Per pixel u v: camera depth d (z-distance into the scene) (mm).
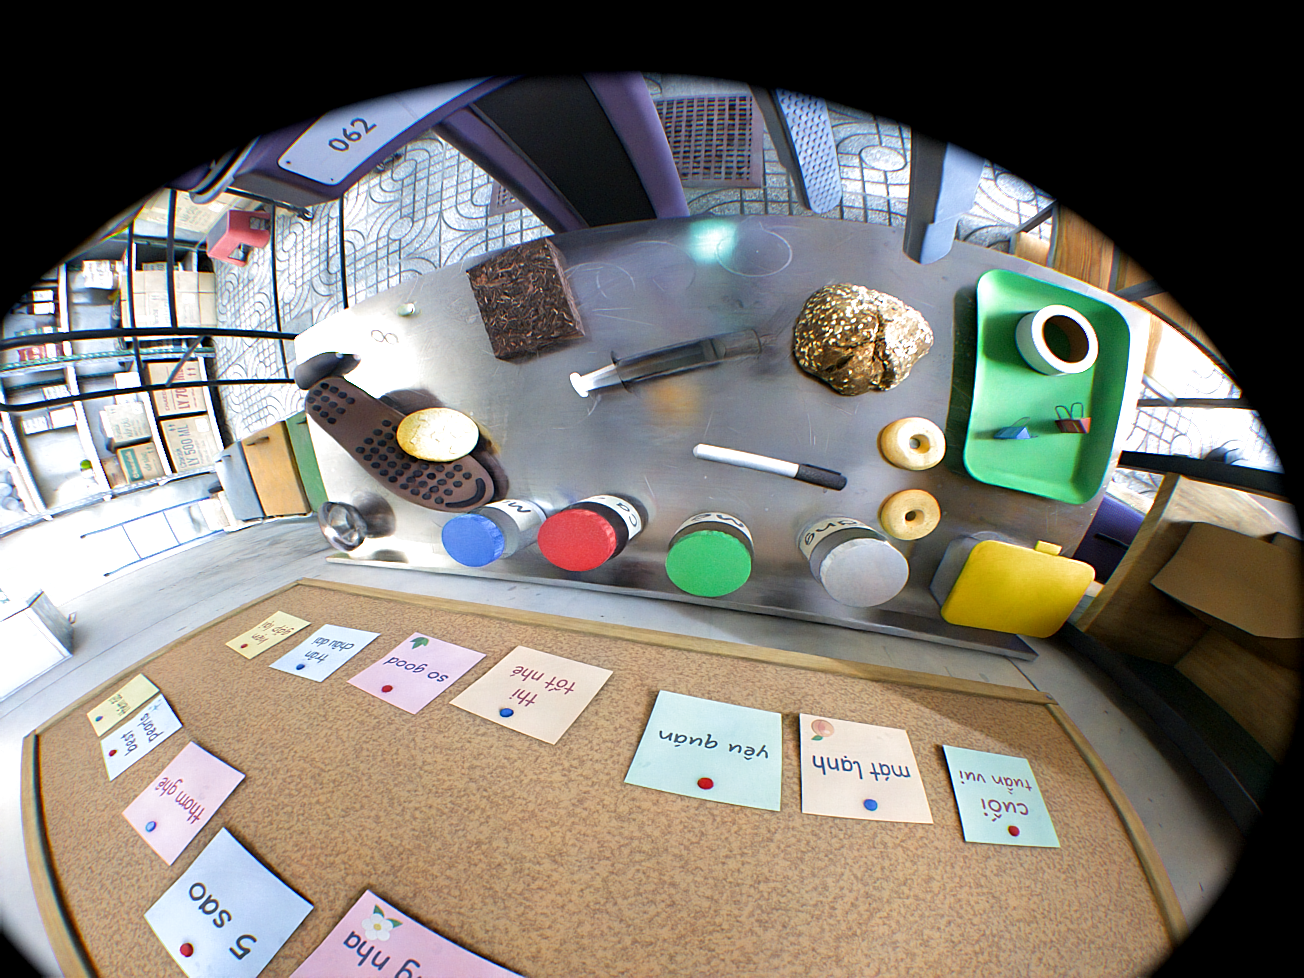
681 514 329
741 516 309
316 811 122
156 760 122
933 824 107
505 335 225
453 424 303
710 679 222
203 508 1478
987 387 137
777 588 347
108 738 123
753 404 233
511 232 478
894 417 195
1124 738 115
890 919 71
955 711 175
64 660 209
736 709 192
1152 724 111
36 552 623
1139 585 146
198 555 727
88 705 145
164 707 161
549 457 327
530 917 90
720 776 151
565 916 91
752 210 307
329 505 443
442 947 73
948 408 168
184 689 188
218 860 81
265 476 768
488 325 220
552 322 209
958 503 217
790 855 109
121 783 98
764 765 155
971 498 208
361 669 228
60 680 174
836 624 300
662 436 280
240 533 1004
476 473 338
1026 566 178
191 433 1145
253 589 415
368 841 113
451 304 219
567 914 92
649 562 378
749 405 235
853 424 214
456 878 103
